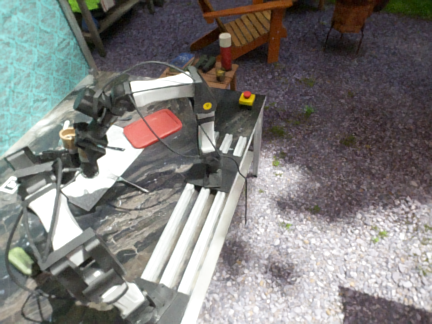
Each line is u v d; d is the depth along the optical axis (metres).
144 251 1.033
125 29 3.748
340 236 1.768
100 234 1.086
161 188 1.207
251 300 1.561
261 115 1.620
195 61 2.136
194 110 0.885
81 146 0.852
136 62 3.207
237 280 1.629
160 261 1.000
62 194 0.633
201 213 1.119
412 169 2.054
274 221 1.867
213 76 1.997
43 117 1.555
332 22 2.889
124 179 1.226
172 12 3.990
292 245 1.742
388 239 1.744
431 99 2.537
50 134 1.465
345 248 1.724
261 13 3.135
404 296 1.538
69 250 0.508
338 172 2.084
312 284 1.597
